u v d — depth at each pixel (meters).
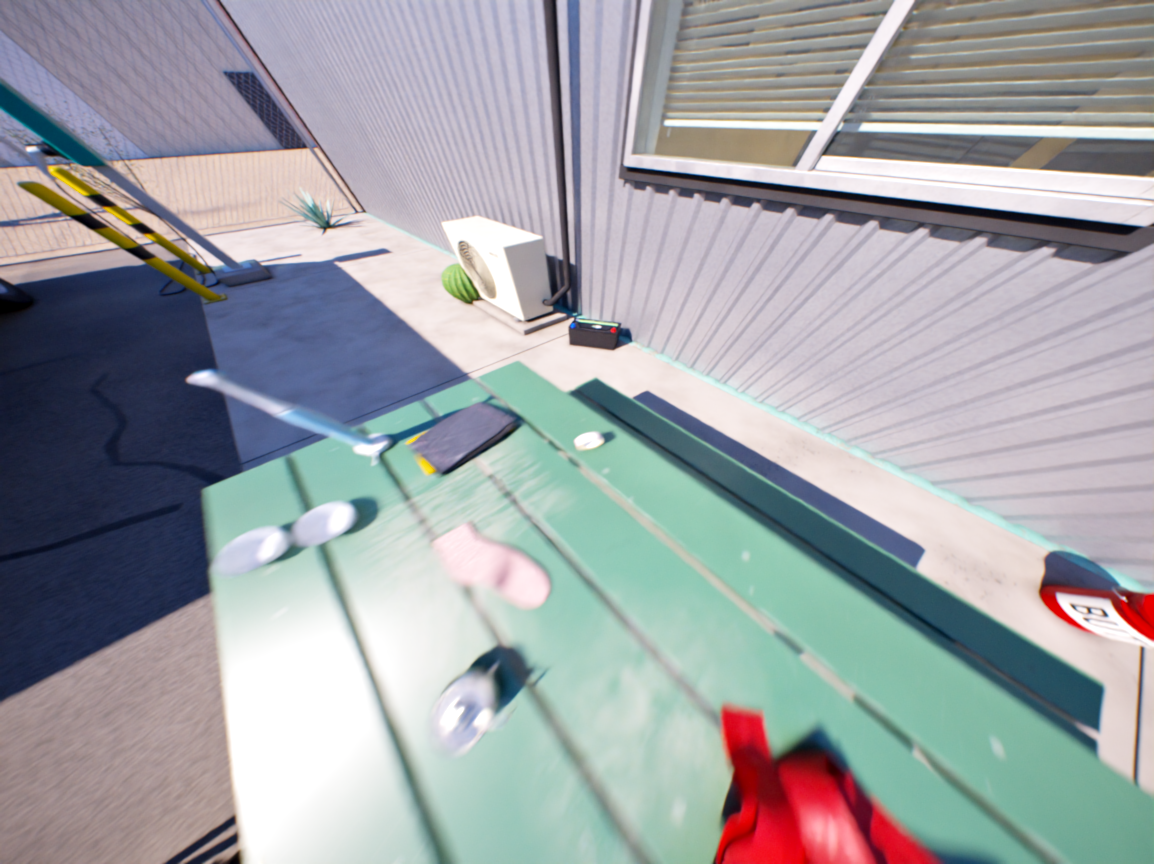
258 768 0.259
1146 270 0.542
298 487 0.455
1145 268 0.542
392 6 1.300
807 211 0.817
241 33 2.658
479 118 1.416
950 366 0.843
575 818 0.239
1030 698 0.462
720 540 0.388
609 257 1.479
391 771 0.257
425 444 0.481
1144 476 0.732
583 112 1.051
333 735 0.272
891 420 1.075
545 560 0.374
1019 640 0.511
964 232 0.656
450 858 0.234
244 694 0.292
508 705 0.272
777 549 0.379
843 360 1.041
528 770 0.256
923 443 1.040
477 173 1.739
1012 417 0.827
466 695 0.265
